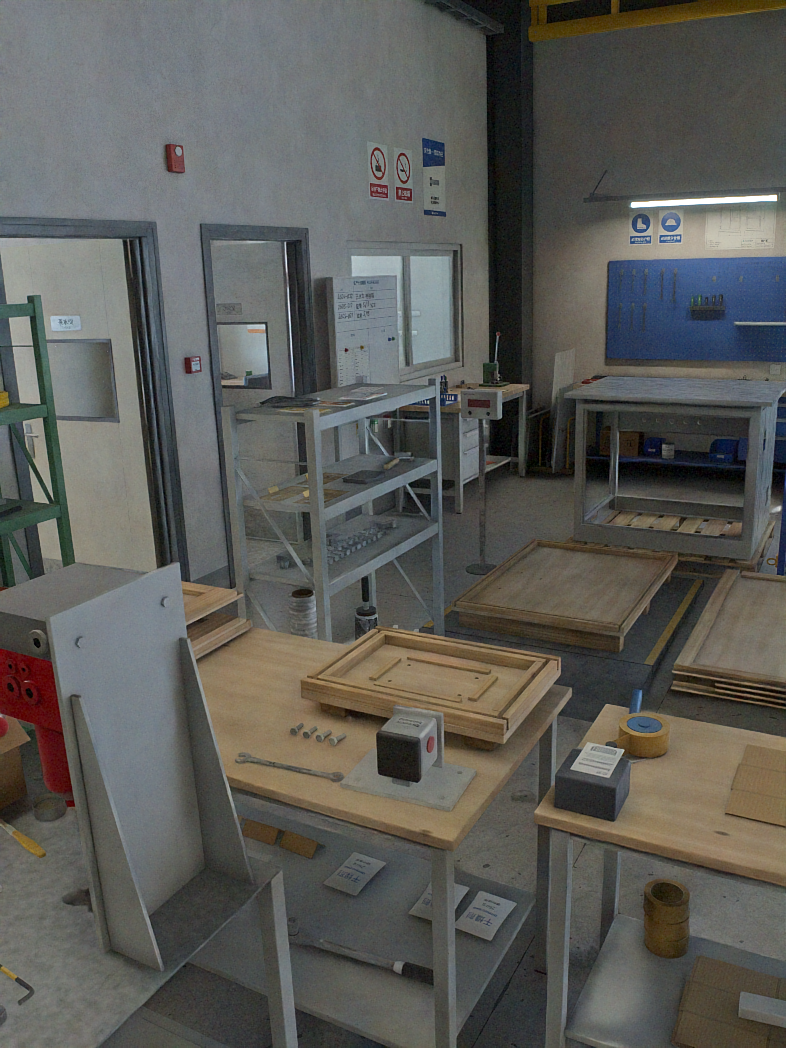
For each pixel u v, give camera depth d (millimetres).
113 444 5046
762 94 7336
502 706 1948
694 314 8039
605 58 7850
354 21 6116
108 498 5169
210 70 4915
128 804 1570
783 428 7264
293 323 6042
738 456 7493
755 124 7422
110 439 5046
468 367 8390
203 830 1753
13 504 3738
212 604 2469
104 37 4238
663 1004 1922
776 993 1920
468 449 7113
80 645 1428
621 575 4992
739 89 7408
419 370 7641
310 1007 2017
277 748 1979
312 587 3412
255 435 6365
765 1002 1856
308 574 3430
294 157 5686
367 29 6271
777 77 7249
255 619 5062
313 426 3212
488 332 8722
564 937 1787
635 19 6432
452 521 6911
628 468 8519
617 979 2000
